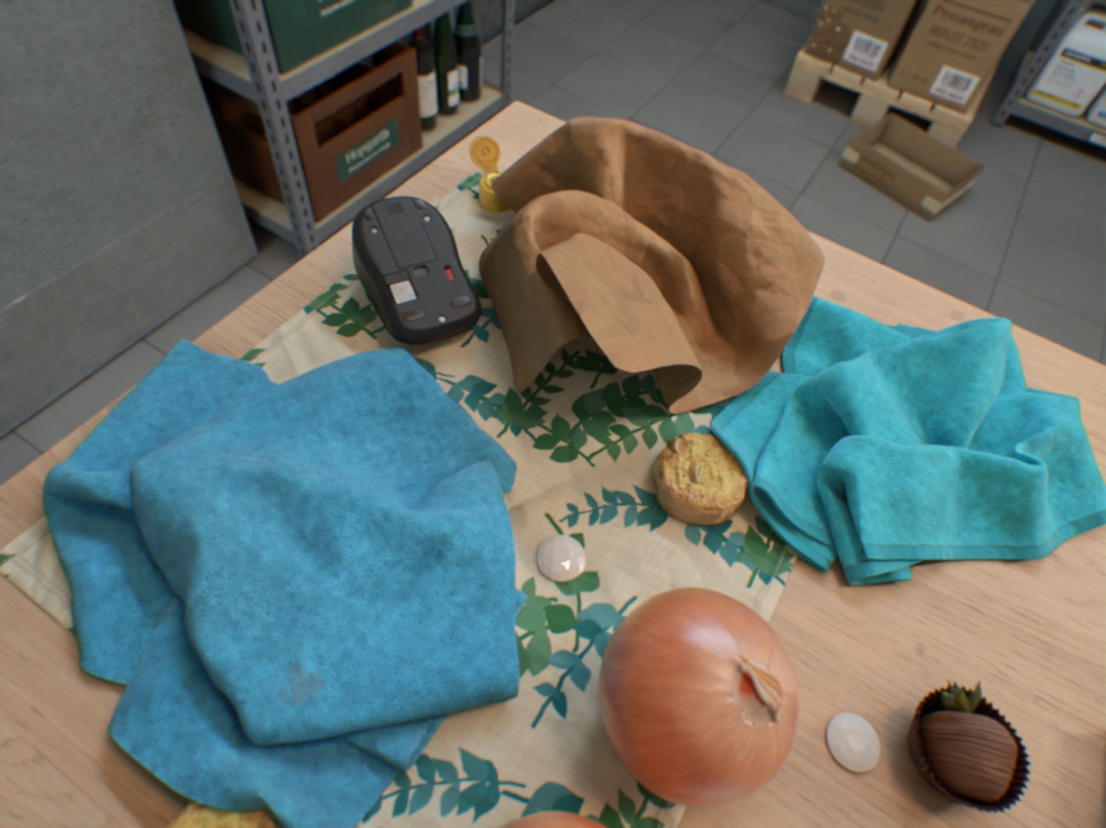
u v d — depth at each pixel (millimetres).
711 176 432
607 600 342
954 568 372
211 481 317
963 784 285
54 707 290
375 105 1838
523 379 400
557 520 365
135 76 1222
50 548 329
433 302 409
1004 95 2591
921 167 2233
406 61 1642
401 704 286
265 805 255
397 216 422
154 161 1333
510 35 1933
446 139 1918
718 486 364
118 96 1214
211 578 292
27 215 1178
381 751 284
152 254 1429
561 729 305
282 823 253
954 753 289
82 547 321
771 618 345
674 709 248
